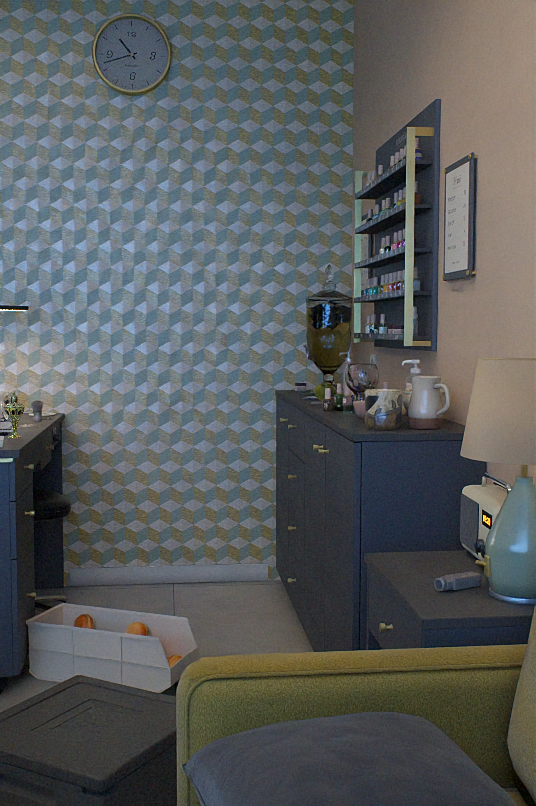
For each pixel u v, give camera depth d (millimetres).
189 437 4046
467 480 2348
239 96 3959
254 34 3946
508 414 1627
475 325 2437
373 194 3381
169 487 4053
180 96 3932
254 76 3960
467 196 2437
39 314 3936
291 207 4019
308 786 1071
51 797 1883
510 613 1630
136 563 4062
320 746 1159
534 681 1314
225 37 3934
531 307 2061
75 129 3895
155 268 3975
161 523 4061
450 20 2633
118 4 3876
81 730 2032
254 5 3937
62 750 1930
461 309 2553
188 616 3613
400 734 1209
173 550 4076
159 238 3967
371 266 3422
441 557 2031
